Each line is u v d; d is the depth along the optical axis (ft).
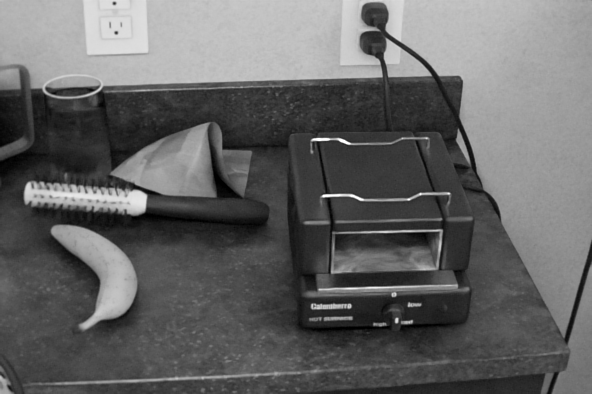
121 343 2.967
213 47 3.908
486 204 3.778
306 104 4.034
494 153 4.370
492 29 4.052
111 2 3.719
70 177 3.530
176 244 3.455
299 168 3.184
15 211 3.589
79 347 2.937
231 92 3.954
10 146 3.757
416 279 3.006
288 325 3.088
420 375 2.976
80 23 3.768
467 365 2.984
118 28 3.778
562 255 4.737
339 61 4.014
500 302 3.236
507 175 4.442
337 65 4.033
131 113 3.934
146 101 3.917
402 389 3.074
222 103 3.974
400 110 4.114
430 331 3.090
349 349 2.998
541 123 4.326
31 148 3.944
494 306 3.215
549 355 3.019
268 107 4.014
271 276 3.315
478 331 3.098
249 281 3.284
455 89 4.101
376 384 2.968
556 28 4.093
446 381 3.008
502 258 3.462
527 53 4.134
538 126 4.331
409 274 3.028
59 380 2.800
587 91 4.276
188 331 3.037
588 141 4.414
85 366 2.863
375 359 2.961
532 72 4.186
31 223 3.525
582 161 4.466
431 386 3.086
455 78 4.097
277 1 3.849
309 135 3.385
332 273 3.018
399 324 2.953
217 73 3.970
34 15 3.720
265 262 3.385
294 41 3.949
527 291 3.294
